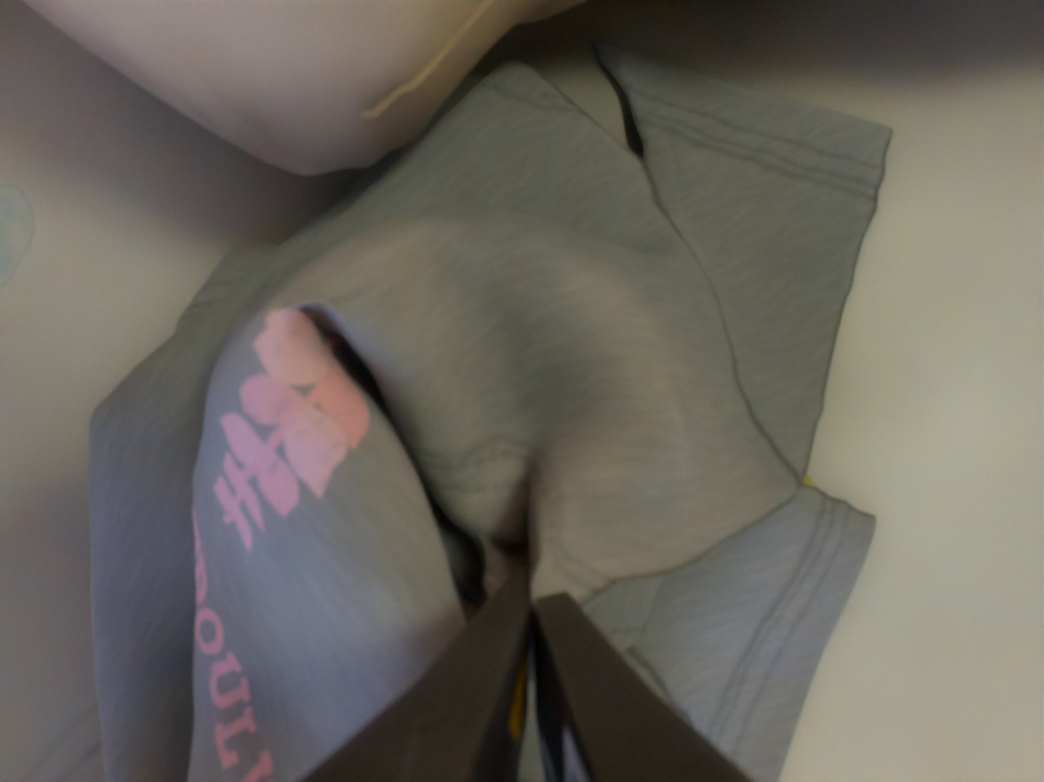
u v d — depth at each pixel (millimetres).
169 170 183
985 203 180
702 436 139
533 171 169
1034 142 181
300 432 109
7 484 174
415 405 120
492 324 133
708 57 185
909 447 173
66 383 177
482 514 134
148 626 150
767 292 175
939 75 184
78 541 172
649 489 126
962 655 167
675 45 185
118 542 152
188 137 184
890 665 167
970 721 165
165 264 180
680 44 185
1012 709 165
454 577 145
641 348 129
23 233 181
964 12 186
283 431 109
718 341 154
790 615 160
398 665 111
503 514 136
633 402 127
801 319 173
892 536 170
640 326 131
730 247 176
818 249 176
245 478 117
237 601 132
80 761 166
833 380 175
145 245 181
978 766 164
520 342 132
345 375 120
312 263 119
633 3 187
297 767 124
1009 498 171
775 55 185
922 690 166
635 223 169
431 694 85
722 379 150
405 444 128
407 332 116
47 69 186
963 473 172
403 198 164
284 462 111
